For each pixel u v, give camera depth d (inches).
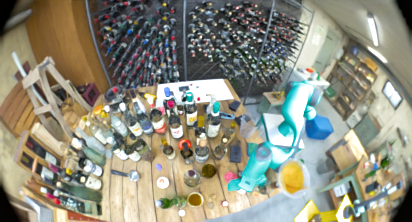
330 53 77.40
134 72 47.80
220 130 34.36
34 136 9.11
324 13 45.73
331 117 89.34
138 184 21.86
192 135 32.65
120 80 48.18
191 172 17.88
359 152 35.70
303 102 16.93
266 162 14.50
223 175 25.50
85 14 22.31
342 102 95.42
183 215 18.52
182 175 24.92
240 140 32.36
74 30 20.18
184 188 22.84
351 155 37.96
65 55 23.97
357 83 68.78
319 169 50.74
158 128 29.13
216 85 48.85
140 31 38.63
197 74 70.38
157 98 40.56
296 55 74.98
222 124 35.88
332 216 18.85
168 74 57.61
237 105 40.18
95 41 32.12
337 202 28.12
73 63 28.11
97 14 29.95
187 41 54.43
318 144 67.32
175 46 47.54
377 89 40.37
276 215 38.63
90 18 24.54
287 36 51.32
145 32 43.77
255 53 67.04
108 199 17.32
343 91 92.05
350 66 74.23
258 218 38.87
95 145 21.87
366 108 58.70
